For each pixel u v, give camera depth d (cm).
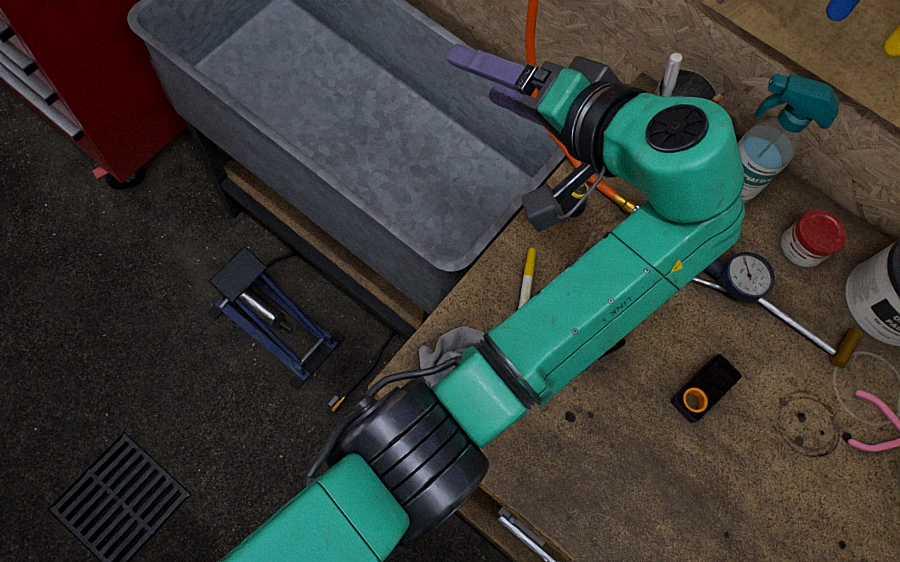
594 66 57.1
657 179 49.1
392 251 124.7
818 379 95.6
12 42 139.9
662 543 86.2
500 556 166.5
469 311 95.5
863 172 100.0
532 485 87.7
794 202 105.7
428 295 129.4
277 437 172.9
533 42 95.6
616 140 51.5
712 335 96.8
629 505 87.6
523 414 51.5
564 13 115.3
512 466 88.3
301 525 41.9
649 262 52.4
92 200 192.6
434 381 88.9
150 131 177.2
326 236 173.1
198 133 156.0
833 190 105.8
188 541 162.8
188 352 179.1
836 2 78.3
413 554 165.3
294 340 182.2
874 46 84.1
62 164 196.0
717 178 48.4
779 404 93.9
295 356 172.1
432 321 94.6
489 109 137.2
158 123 177.8
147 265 186.9
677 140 48.1
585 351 53.9
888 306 93.0
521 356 52.9
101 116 160.3
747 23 92.9
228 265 162.9
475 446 51.4
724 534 87.1
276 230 173.2
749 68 99.8
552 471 88.5
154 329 180.6
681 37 103.6
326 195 125.9
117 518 163.6
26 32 131.3
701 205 49.9
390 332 184.9
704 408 91.0
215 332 181.5
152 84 167.2
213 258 188.9
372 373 180.5
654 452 90.3
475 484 48.8
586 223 101.8
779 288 100.2
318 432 174.1
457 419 51.3
